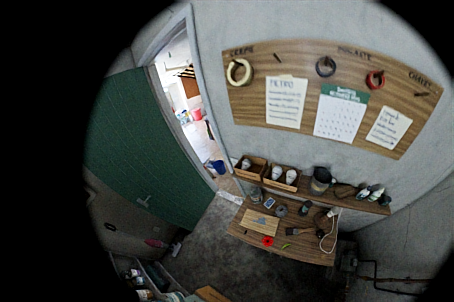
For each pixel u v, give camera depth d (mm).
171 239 1088
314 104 337
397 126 255
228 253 1139
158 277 519
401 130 255
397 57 126
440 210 219
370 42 137
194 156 1260
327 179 529
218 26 190
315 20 145
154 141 673
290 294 786
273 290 827
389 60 140
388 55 137
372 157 400
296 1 108
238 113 462
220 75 353
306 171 615
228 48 260
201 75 352
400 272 284
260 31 203
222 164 2210
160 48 253
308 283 878
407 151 298
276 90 341
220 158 2546
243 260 1093
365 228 908
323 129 392
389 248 490
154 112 593
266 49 240
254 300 718
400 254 368
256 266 1049
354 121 322
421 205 367
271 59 263
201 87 397
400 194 460
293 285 872
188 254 1016
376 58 156
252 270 1006
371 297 337
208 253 1093
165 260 840
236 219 759
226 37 226
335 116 339
